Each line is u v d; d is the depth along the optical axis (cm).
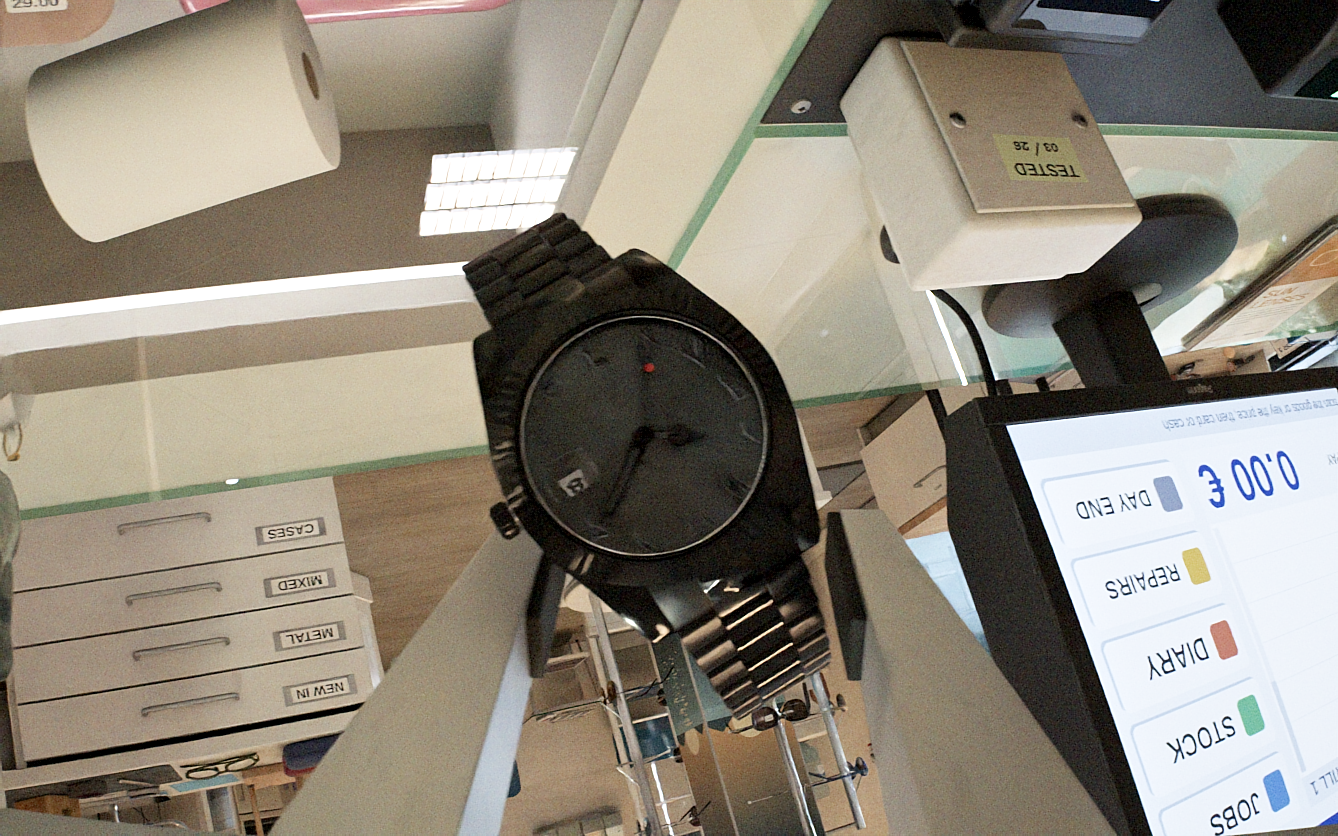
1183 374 296.8
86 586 184.6
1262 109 58.5
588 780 650.3
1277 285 86.1
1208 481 66.1
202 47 29.5
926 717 12.0
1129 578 59.2
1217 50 51.3
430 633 13.7
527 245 16.6
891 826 12.2
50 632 179.4
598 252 15.9
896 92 43.4
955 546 61.3
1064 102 45.2
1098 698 54.2
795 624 15.7
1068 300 72.0
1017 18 38.3
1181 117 57.1
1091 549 58.7
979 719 11.9
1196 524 63.8
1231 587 62.9
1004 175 42.1
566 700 666.3
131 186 30.4
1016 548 57.3
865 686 14.4
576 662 641.5
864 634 14.5
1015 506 57.3
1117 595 58.2
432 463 336.1
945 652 13.3
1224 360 301.6
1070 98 45.5
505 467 14.6
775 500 14.7
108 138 29.4
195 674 184.9
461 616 14.2
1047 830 10.1
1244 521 66.1
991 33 39.9
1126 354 72.7
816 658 16.4
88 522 189.1
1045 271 46.5
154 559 190.5
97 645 181.3
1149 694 56.2
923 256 43.5
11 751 208.5
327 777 10.9
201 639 187.7
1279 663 62.2
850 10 42.0
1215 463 67.2
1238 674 60.1
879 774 13.1
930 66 43.4
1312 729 61.2
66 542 186.4
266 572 196.2
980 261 43.7
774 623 15.4
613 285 15.4
